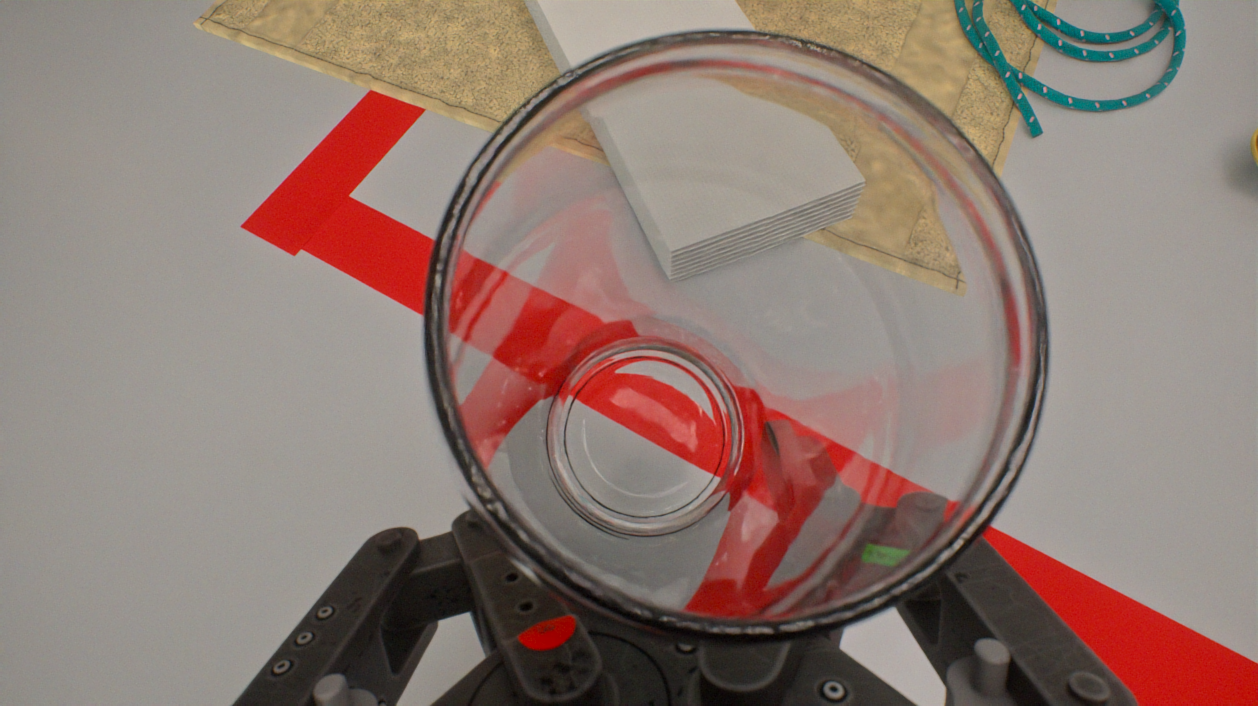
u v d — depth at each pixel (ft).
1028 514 0.935
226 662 0.890
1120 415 0.989
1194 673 0.848
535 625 0.363
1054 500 0.942
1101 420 0.987
